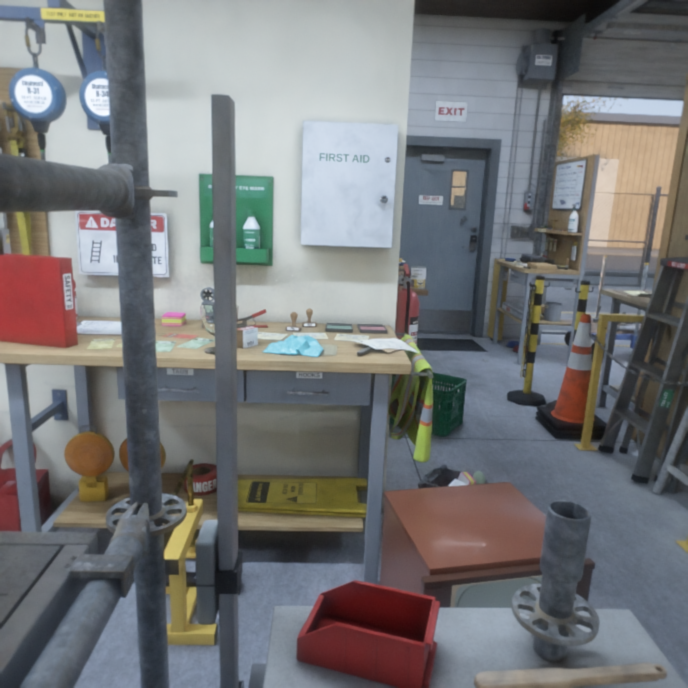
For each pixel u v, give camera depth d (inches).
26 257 73.39
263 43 87.13
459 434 145.04
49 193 20.34
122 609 78.72
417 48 229.84
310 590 84.09
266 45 87.21
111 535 95.87
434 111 235.62
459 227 252.95
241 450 102.49
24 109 72.50
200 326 91.31
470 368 206.49
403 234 252.85
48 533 31.37
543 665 33.09
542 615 33.10
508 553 64.56
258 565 89.43
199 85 88.21
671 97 235.50
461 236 253.90
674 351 116.56
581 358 144.81
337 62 88.09
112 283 94.82
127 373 33.29
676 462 117.54
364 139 85.17
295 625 35.48
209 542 35.05
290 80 88.47
